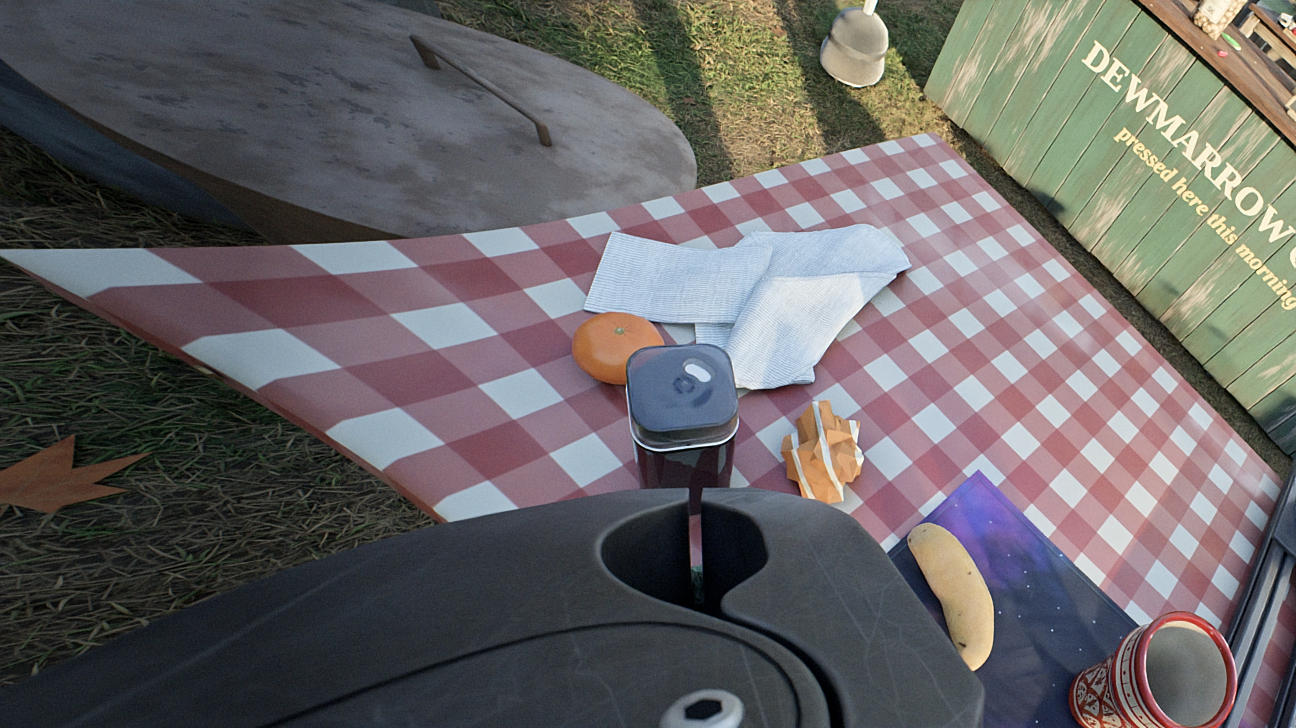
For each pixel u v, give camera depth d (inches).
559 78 28.66
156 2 22.43
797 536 3.32
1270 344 84.91
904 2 104.34
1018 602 17.72
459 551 2.48
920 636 2.53
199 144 20.82
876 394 18.62
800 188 21.01
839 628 2.46
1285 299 80.46
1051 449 21.63
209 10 22.91
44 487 29.82
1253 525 25.81
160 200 35.98
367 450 10.97
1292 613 24.32
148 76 21.13
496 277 13.52
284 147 21.55
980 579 16.00
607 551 2.90
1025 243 27.00
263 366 10.92
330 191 21.58
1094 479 22.05
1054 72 78.19
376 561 2.35
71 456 30.48
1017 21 76.44
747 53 72.79
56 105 31.88
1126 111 76.81
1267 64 81.95
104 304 10.77
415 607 2.06
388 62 24.19
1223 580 23.08
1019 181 89.95
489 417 12.04
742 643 2.19
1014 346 23.24
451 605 2.09
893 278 20.65
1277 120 67.18
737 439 15.24
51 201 34.96
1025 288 25.37
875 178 23.62
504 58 27.58
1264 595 22.20
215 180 20.91
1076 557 19.82
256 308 11.30
